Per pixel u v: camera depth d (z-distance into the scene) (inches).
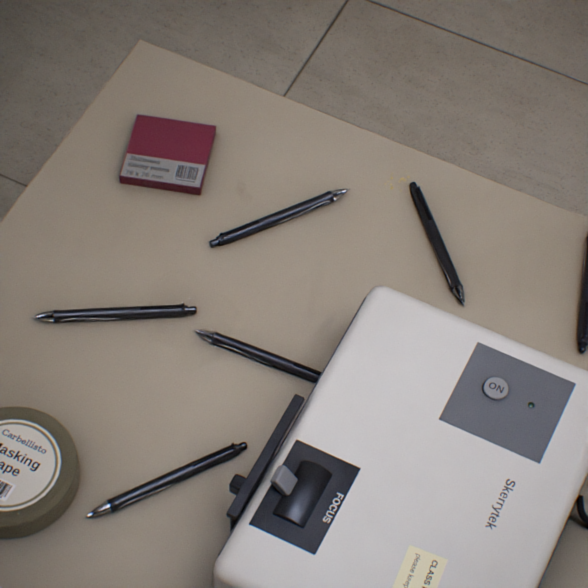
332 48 99.18
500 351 48.13
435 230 54.88
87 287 53.43
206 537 48.39
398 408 46.85
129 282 53.61
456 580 43.80
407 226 55.46
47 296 53.15
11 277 53.52
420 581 43.72
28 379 51.29
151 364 51.81
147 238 54.69
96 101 58.11
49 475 48.29
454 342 48.26
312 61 98.48
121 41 98.74
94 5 100.39
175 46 98.70
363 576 43.75
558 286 54.28
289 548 44.14
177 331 52.58
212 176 56.36
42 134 94.23
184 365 51.84
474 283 54.20
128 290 53.43
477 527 44.75
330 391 47.08
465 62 98.99
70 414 50.62
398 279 54.16
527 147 95.27
